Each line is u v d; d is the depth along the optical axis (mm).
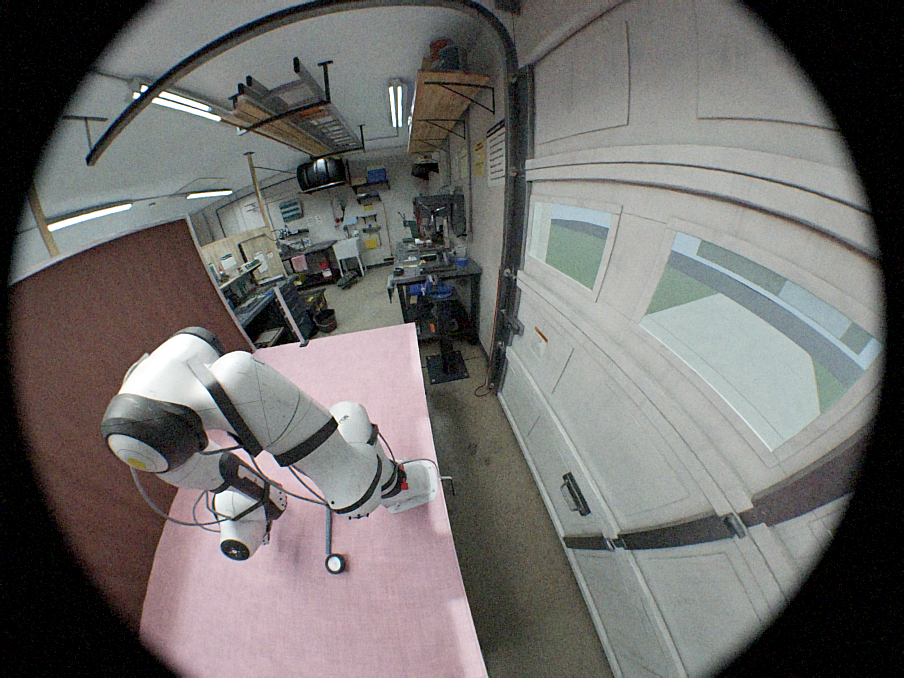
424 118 1175
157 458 62
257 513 234
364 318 2804
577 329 634
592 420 609
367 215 3984
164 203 1245
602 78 237
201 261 695
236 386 151
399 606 243
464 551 744
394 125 1989
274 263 2385
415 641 165
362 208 3867
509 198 857
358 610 219
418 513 468
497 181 1065
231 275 1391
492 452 1248
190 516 262
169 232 455
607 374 543
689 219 222
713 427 199
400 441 675
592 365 612
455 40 632
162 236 417
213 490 160
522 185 752
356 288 3765
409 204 4048
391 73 958
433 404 1617
